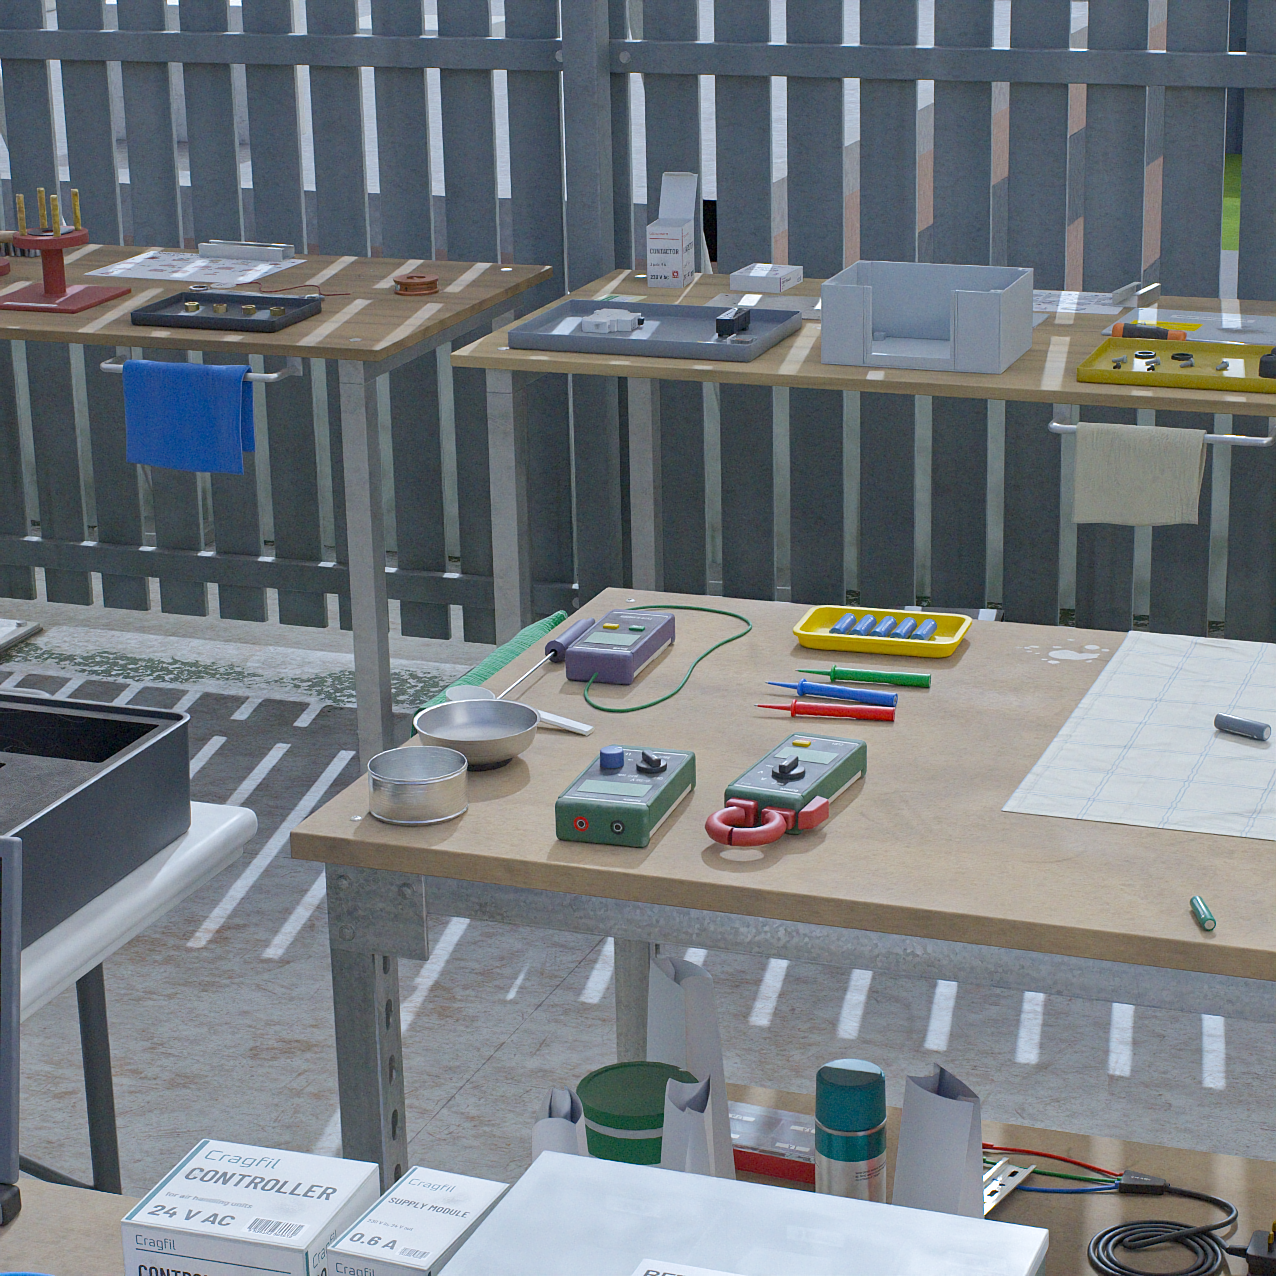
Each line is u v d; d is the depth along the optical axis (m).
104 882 2.451
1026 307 4.053
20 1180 1.898
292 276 4.727
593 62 4.691
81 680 5.350
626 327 4.245
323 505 6.141
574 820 2.318
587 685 2.676
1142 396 3.815
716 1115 2.786
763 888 2.229
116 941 2.446
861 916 2.205
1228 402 3.777
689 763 2.405
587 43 4.685
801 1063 3.799
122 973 4.114
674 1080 2.545
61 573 5.442
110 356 5.270
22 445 5.403
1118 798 2.388
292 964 4.131
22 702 2.623
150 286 4.675
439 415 5.078
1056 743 2.515
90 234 5.212
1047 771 2.451
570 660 2.697
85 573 5.423
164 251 4.968
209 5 5.000
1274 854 2.270
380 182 4.984
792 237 4.755
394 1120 2.480
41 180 5.215
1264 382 3.804
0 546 5.436
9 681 5.353
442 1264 1.650
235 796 4.768
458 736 2.535
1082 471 3.811
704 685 2.684
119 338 4.329
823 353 4.026
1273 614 4.657
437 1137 3.627
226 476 5.258
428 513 5.136
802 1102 3.033
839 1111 2.628
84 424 6.289
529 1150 3.589
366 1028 2.416
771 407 4.855
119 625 5.662
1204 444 3.774
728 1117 2.788
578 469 4.908
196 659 5.451
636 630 2.747
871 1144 2.640
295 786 4.805
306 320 4.392
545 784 2.451
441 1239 1.663
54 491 5.395
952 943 2.207
